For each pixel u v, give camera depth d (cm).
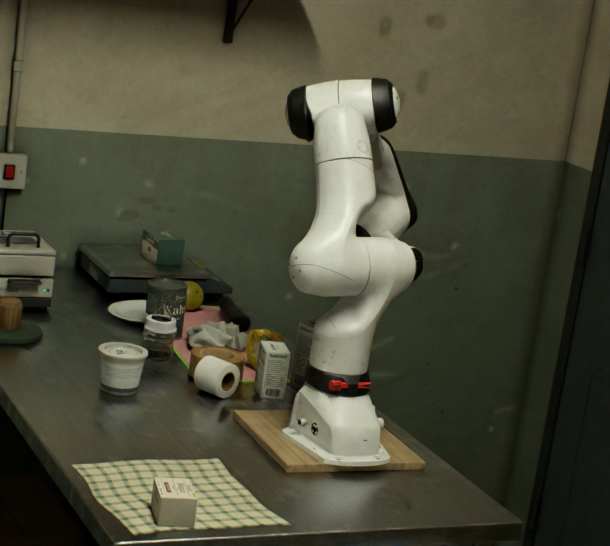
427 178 440.0
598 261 440.1
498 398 470.8
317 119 297.4
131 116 400.0
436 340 456.1
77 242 403.4
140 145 403.1
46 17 384.2
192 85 404.3
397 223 337.8
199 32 401.1
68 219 400.7
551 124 451.7
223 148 412.6
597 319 439.9
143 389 320.0
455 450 469.7
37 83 387.8
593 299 441.7
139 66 397.2
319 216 293.1
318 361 296.5
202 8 399.7
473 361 463.4
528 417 471.0
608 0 440.2
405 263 296.0
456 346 459.5
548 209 459.4
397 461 295.5
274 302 431.3
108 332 354.2
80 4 386.7
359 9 417.4
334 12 414.8
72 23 387.2
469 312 458.1
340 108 295.8
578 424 446.3
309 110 302.5
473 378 465.1
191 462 284.5
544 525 460.6
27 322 348.0
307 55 415.0
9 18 380.6
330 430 291.0
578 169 451.2
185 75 402.8
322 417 293.1
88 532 408.9
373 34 421.1
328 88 304.2
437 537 272.8
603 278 437.8
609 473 433.4
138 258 394.5
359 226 334.1
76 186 399.2
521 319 466.3
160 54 398.6
